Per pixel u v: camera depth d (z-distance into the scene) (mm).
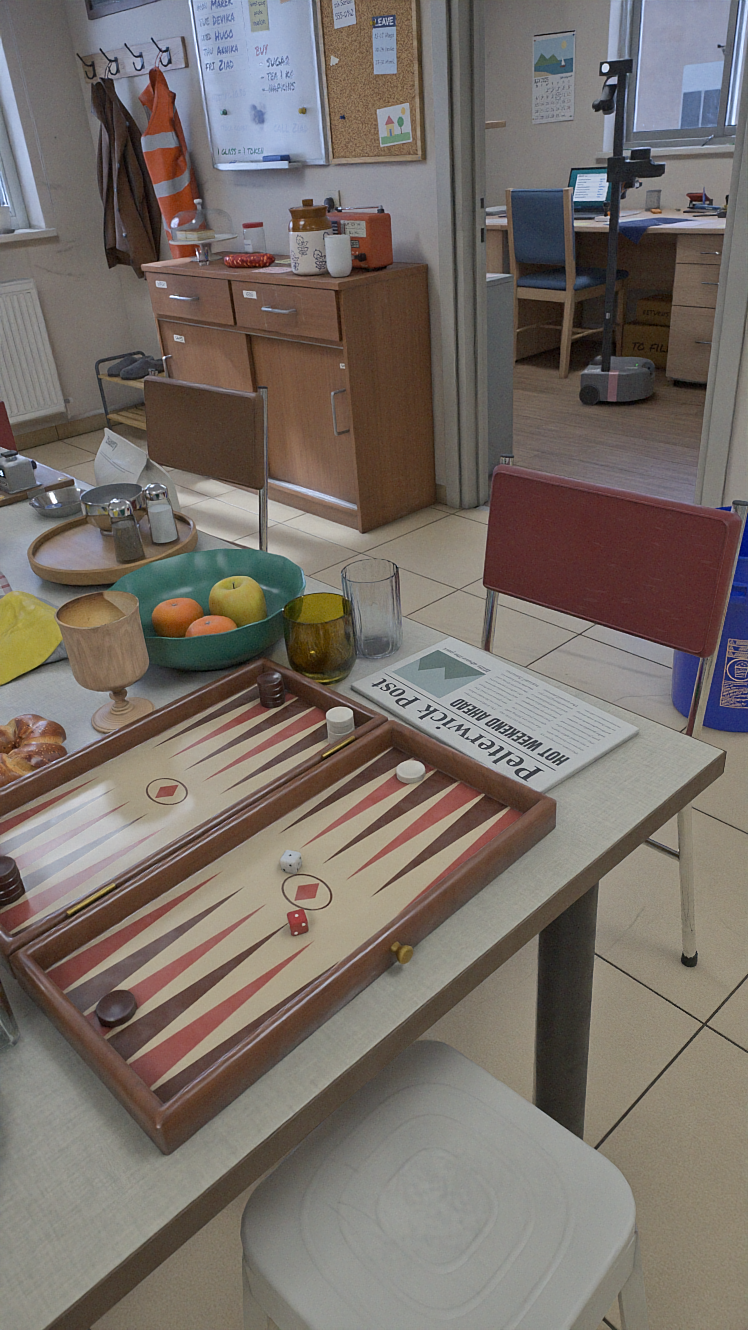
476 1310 763
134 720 934
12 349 4301
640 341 5093
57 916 703
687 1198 1250
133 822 831
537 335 5529
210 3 3429
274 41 3269
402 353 3199
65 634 918
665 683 2347
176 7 3593
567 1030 1035
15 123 4178
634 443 4015
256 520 3547
